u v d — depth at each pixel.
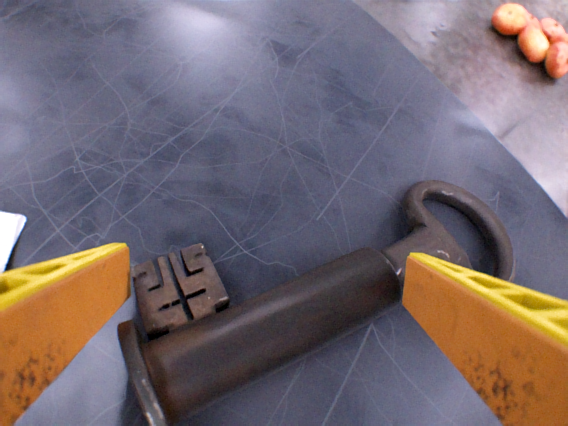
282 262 0.124
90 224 0.118
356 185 0.144
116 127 0.137
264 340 0.086
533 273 0.140
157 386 0.074
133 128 0.138
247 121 0.150
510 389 0.052
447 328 0.075
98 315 0.078
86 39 0.157
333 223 0.134
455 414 0.109
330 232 0.132
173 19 0.173
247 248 0.124
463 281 0.072
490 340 0.059
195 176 0.133
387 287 0.102
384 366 0.113
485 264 0.138
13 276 0.061
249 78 0.161
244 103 0.154
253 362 0.084
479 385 0.060
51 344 0.059
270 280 0.120
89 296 0.074
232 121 0.148
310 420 0.102
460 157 0.162
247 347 0.084
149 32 0.166
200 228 0.124
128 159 0.132
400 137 0.161
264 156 0.143
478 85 1.399
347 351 0.113
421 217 0.128
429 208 0.145
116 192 0.125
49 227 0.114
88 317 0.073
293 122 0.154
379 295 0.101
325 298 0.095
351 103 0.165
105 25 0.164
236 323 0.087
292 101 0.159
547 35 1.675
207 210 0.128
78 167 0.126
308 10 0.195
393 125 0.164
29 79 0.141
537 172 1.228
